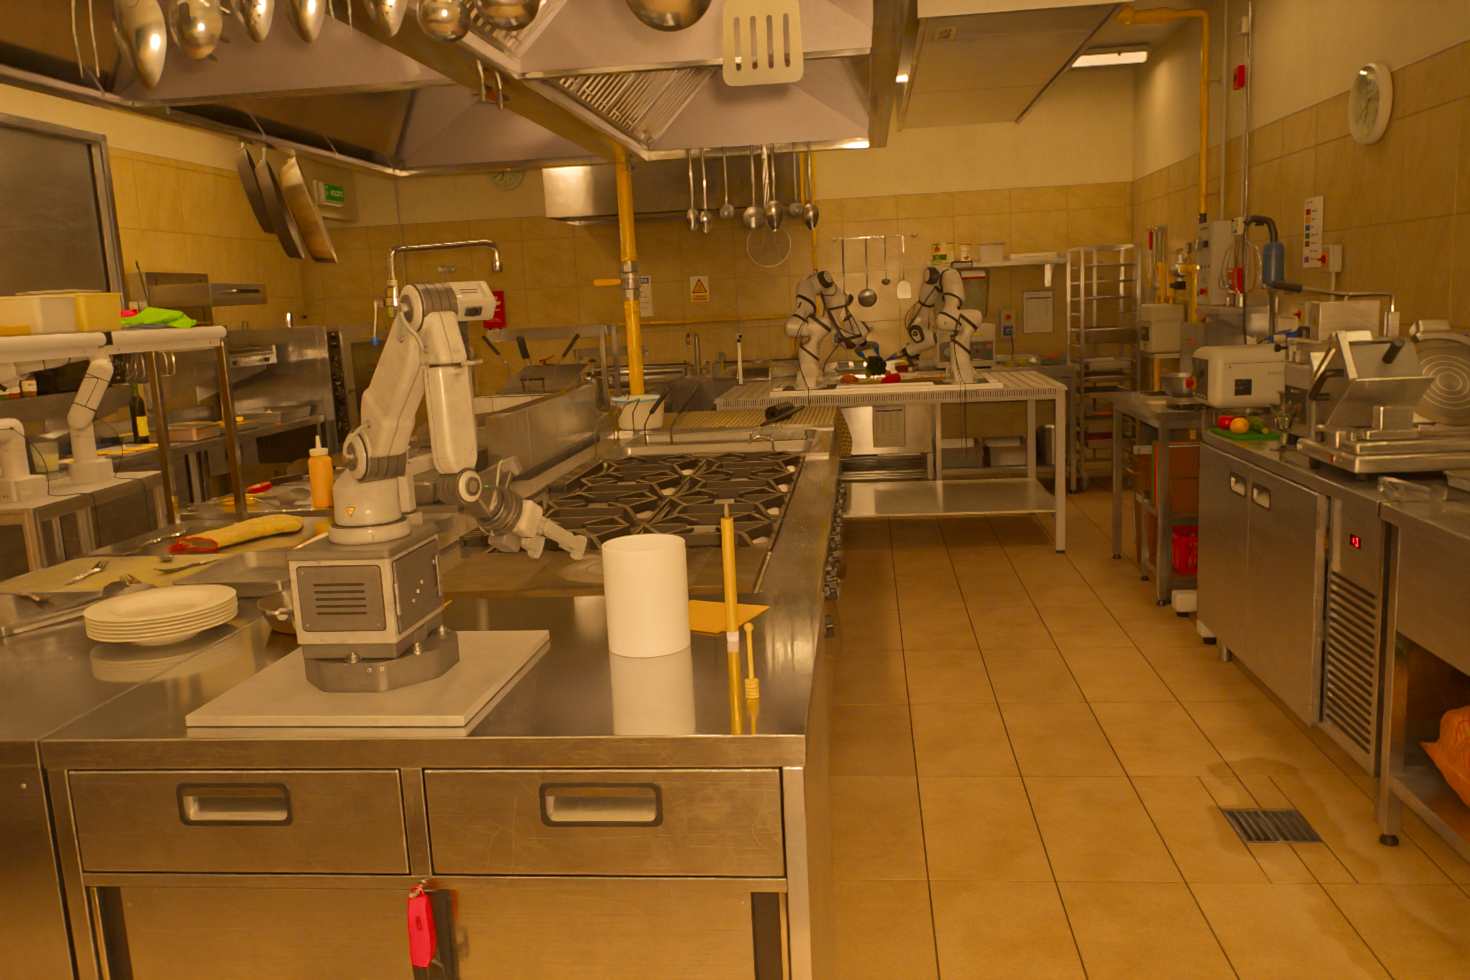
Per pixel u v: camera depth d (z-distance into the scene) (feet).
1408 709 9.665
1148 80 25.657
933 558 20.754
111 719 5.623
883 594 18.444
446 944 5.387
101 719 5.630
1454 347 11.125
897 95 21.668
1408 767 9.580
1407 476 10.445
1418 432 10.289
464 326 7.185
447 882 5.290
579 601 7.443
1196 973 7.989
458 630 6.901
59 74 10.710
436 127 18.084
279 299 25.340
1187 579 17.037
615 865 5.186
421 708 5.400
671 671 5.936
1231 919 8.638
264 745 5.271
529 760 5.144
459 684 5.722
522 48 11.009
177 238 21.633
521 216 29.002
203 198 22.528
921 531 23.137
